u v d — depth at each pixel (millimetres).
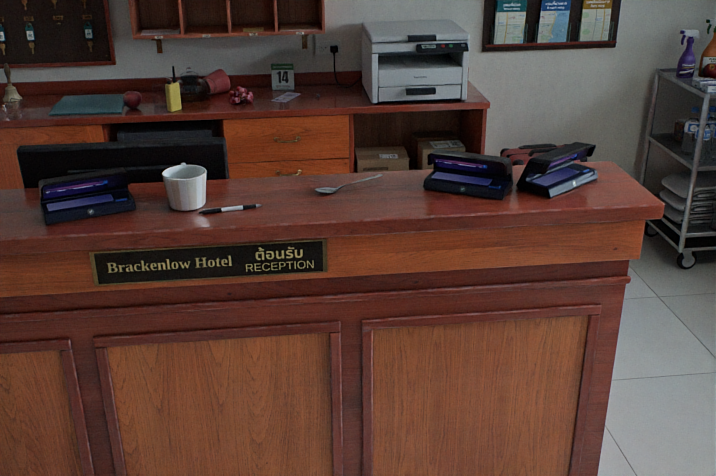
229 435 2046
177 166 1855
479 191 1875
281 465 2104
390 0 3709
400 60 3603
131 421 1995
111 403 1957
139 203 1862
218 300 1887
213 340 1927
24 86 3667
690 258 3877
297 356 1972
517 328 2011
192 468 2076
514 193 1900
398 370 2023
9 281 1776
